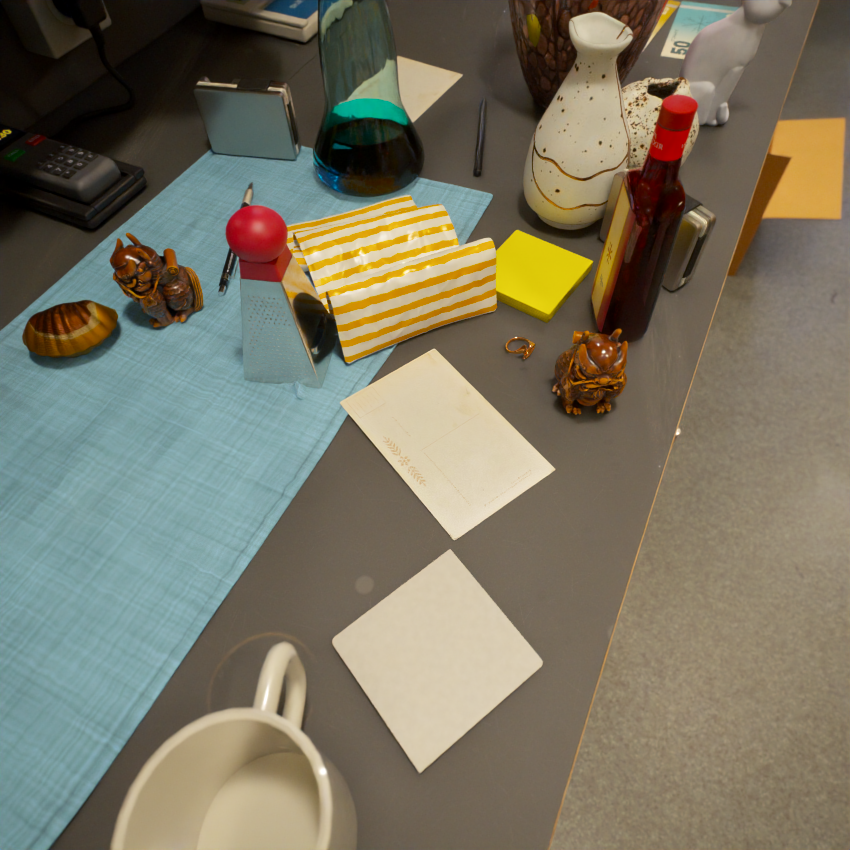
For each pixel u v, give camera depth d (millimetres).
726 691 1180
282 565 410
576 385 445
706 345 1652
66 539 422
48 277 569
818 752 1123
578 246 576
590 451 453
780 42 765
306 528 424
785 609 1262
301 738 264
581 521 422
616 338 430
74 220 597
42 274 571
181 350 511
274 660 297
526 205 611
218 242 589
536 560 407
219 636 385
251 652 379
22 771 346
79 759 349
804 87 2317
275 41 803
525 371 496
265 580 404
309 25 786
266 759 341
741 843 1052
